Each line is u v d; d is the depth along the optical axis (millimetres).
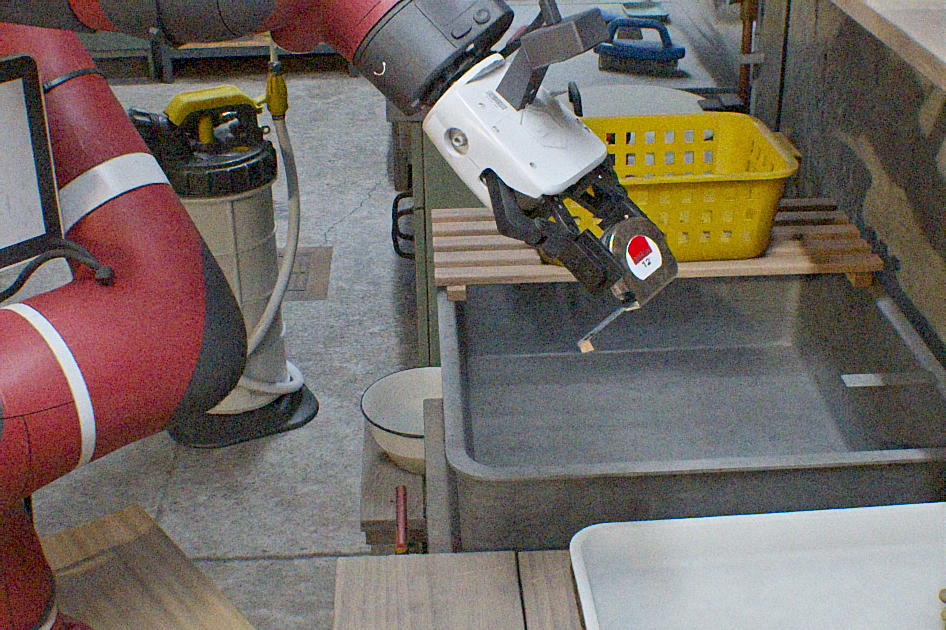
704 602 1122
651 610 1114
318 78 5403
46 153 1015
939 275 1467
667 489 1226
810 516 1171
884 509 1177
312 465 2803
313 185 4298
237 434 2885
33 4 863
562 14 2756
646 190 1492
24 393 934
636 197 1496
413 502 2149
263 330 2819
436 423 1821
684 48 2344
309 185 4298
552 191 885
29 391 936
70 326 974
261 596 2407
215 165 2666
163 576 1310
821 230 1636
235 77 5441
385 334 3343
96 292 1010
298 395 3012
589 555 1154
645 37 2581
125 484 2743
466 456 1233
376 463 2255
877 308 1510
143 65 5454
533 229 883
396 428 2315
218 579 2453
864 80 1693
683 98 2072
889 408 1469
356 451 2851
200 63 5647
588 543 1153
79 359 964
